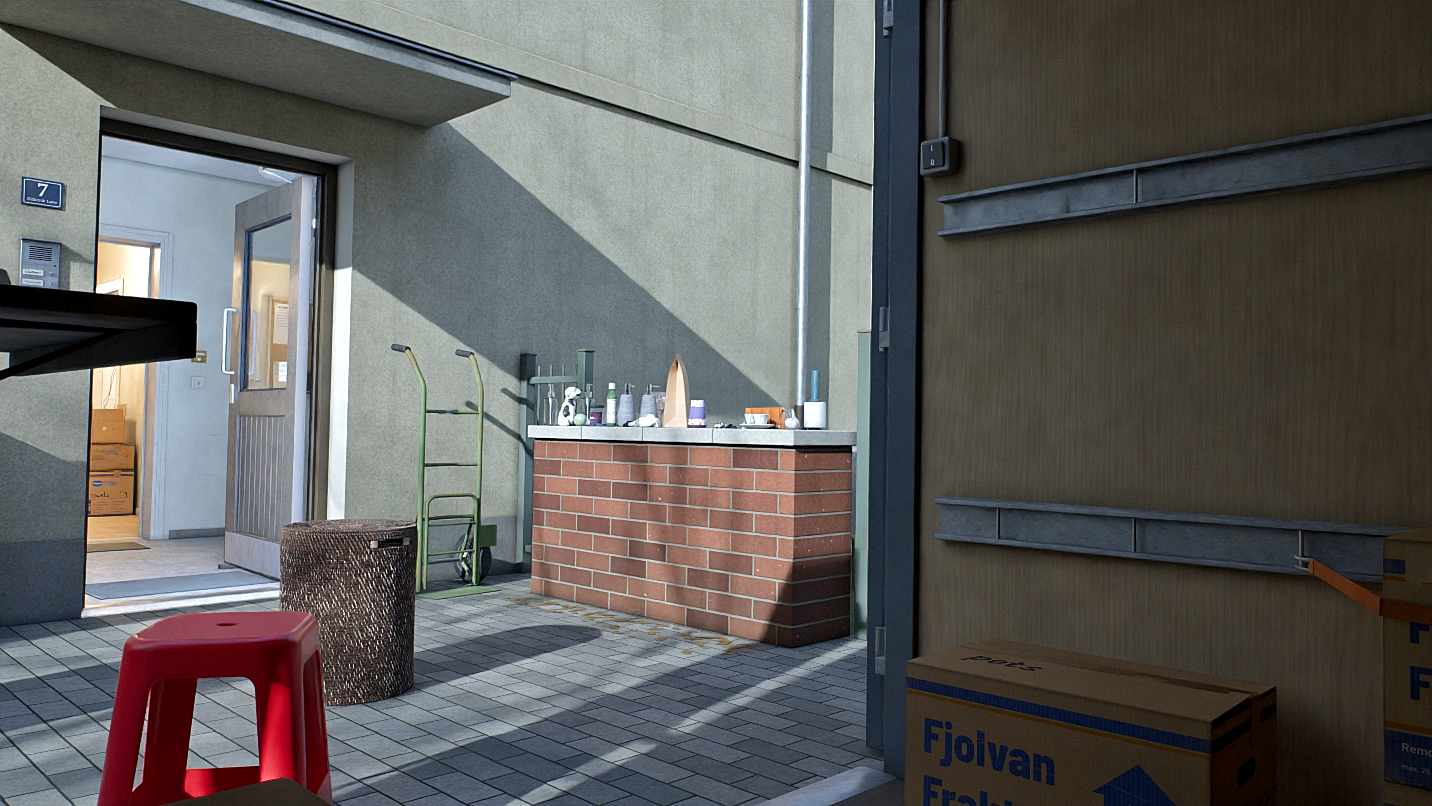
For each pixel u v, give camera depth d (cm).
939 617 234.6
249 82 461.2
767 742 264.5
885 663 242.3
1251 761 180.9
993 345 227.4
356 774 235.0
